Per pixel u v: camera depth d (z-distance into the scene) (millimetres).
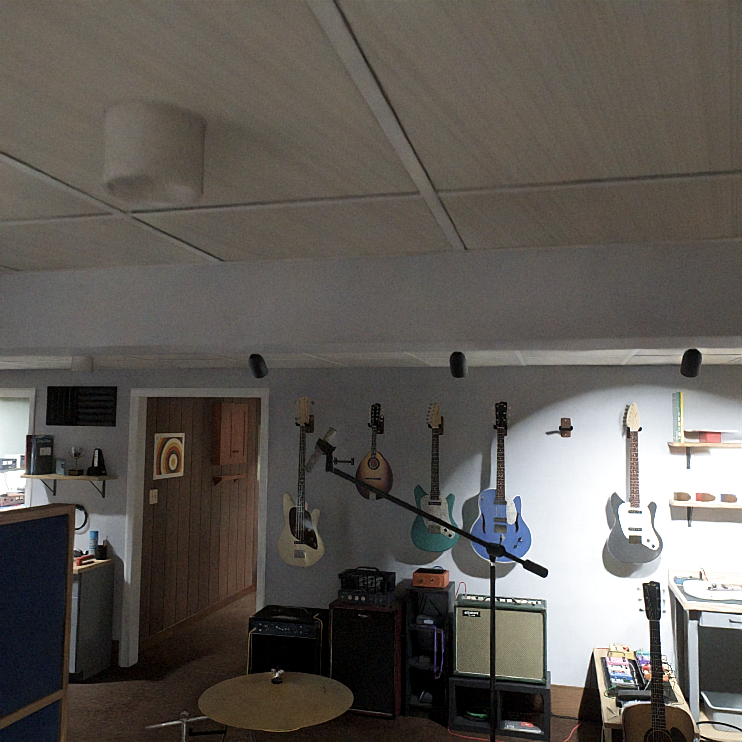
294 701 2324
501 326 1675
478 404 4974
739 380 4573
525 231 1531
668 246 1595
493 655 2112
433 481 4853
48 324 1984
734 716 4027
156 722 4493
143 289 1918
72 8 721
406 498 5053
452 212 1402
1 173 1210
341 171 1179
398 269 1746
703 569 4432
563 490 4793
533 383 4891
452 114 955
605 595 4682
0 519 2476
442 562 4959
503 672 4436
